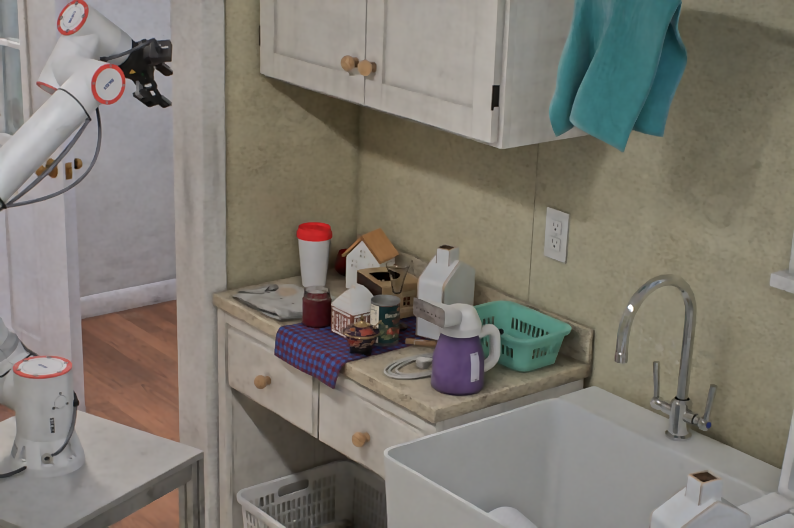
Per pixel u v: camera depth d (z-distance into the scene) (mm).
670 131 2930
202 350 3653
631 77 2596
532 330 3284
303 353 3281
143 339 5760
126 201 5942
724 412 2955
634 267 3078
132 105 5834
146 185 5979
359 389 3180
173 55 3494
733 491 2775
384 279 3546
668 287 3012
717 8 2780
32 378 2883
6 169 2721
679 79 2612
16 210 4970
